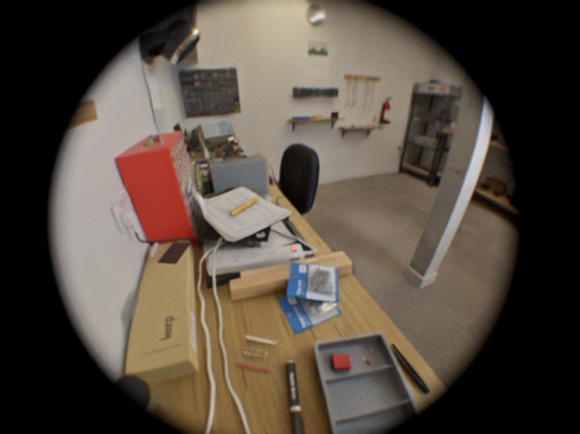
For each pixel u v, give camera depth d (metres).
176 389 0.334
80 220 0.321
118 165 0.501
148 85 0.921
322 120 2.505
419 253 1.367
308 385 0.346
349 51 2.346
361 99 2.723
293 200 1.324
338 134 2.877
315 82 2.421
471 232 1.958
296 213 0.886
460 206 1.085
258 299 0.515
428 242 1.281
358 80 2.573
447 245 1.260
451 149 1.015
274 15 1.909
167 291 0.469
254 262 0.566
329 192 2.884
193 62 1.914
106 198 0.430
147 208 0.583
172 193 0.589
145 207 0.580
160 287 0.480
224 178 0.891
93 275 0.329
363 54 2.414
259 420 0.297
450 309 1.234
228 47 1.948
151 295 0.458
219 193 0.917
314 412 0.306
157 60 1.182
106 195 0.432
